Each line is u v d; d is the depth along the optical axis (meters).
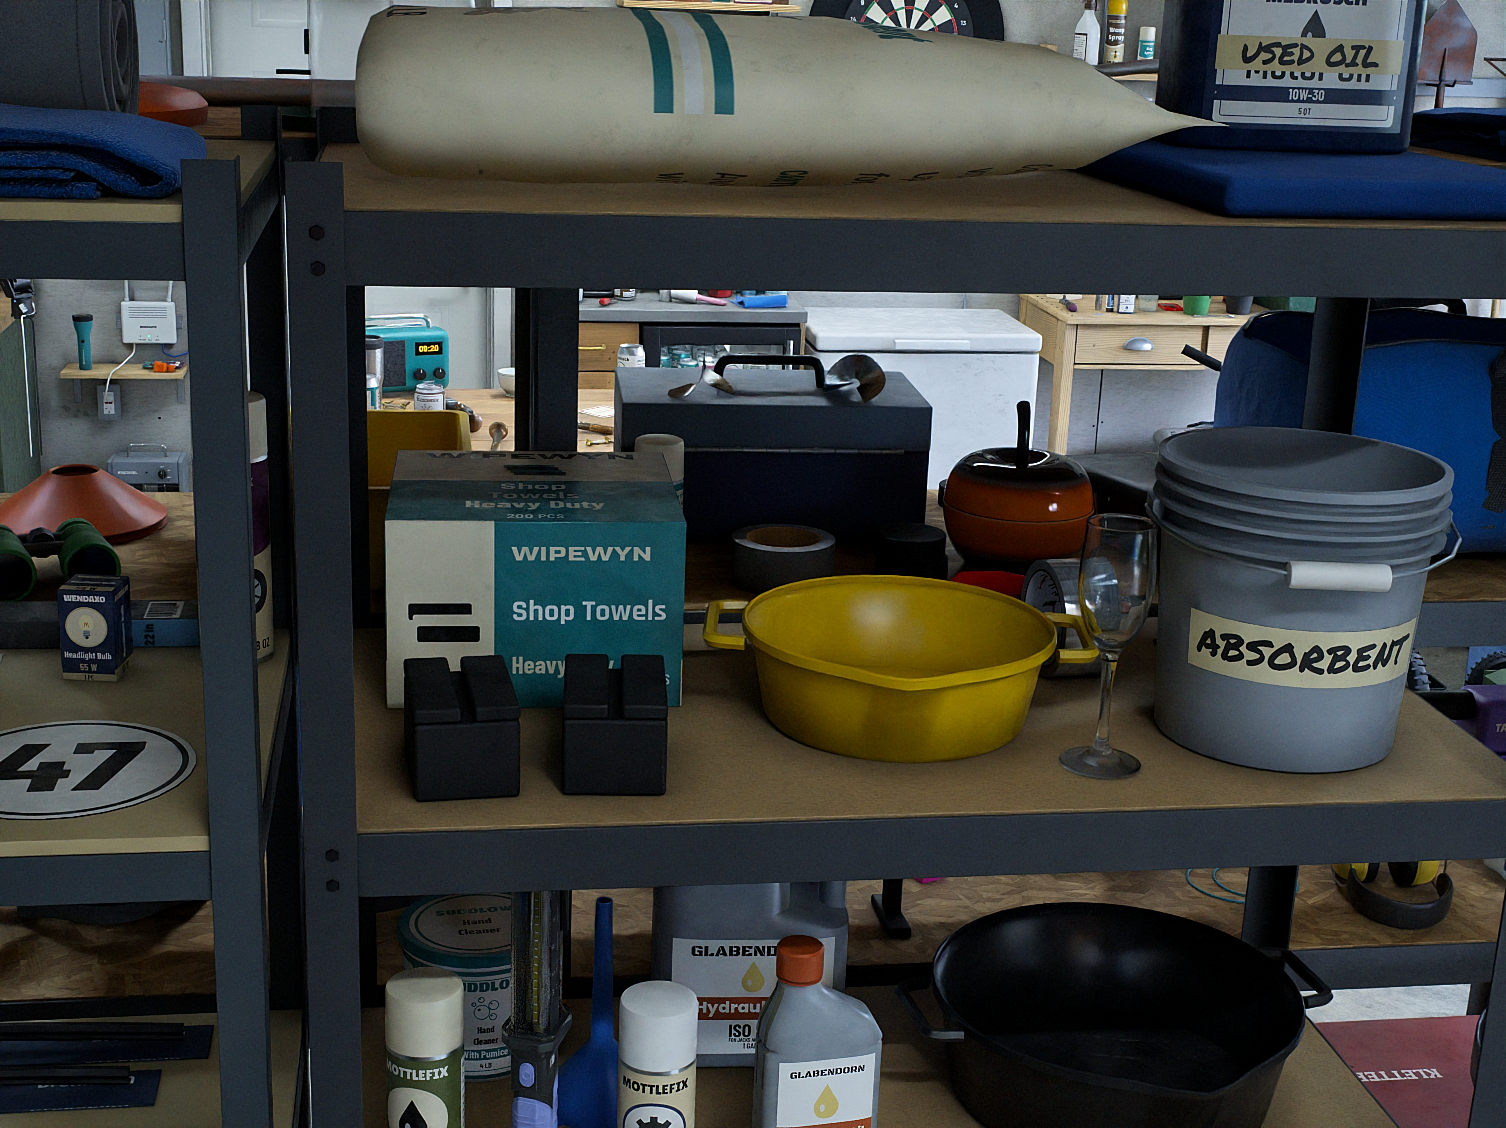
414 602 1.691
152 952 2.126
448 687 1.556
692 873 1.525
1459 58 7.000
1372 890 2.378
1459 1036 2.684
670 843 1.516
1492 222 1.507
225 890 1.471
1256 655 1.623
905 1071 1.952
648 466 1.878
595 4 6.582
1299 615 1.602
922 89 1.441
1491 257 1.479
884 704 1.606
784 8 6.420
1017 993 2.052
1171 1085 1.935
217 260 1.341
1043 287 1.434
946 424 6.543
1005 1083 1.809
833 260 1.406
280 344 1.834
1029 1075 1.784
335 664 1.433
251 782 1.450
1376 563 1.580
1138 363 6.654
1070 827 1.563
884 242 1.407
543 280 1.379
